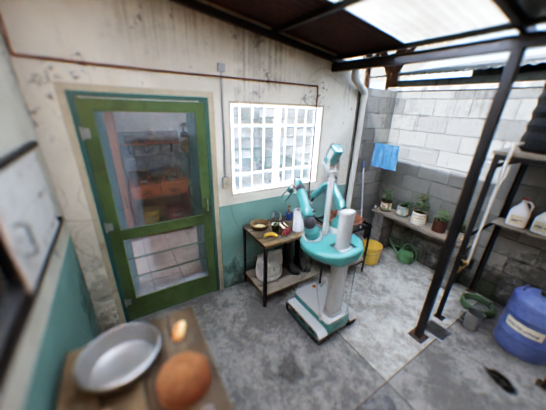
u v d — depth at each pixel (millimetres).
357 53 2438
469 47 1666
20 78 1506
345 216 1932
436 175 3188
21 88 1522
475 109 2725
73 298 1642
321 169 3121
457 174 2984
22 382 873
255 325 2455
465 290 3065
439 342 2356
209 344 2238
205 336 2314
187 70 1959
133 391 1109
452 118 2922
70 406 1052
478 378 2058
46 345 1110
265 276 2527
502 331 2328
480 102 2678
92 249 2027
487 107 2637
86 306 1937
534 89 2337
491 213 2774
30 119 1555
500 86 1572
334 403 1832
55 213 1555
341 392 1905
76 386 1123
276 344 2268
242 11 1960
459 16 1564
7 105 1252
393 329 2474
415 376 2045
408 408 1825
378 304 2786
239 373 2008
